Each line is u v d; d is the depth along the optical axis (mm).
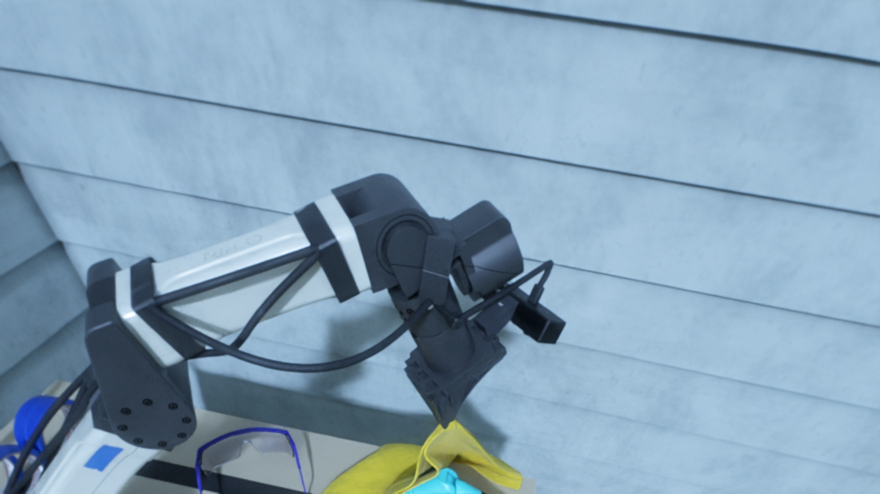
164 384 368
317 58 683
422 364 522
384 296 958
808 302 770
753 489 1115
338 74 690
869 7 518
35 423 663
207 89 745
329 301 1009
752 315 814
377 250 362
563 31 602
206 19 681
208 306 355
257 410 1348
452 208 796
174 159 847
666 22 568
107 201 950
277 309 379
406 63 662
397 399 1179
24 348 1032
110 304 330
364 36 652
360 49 663
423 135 720
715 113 624
